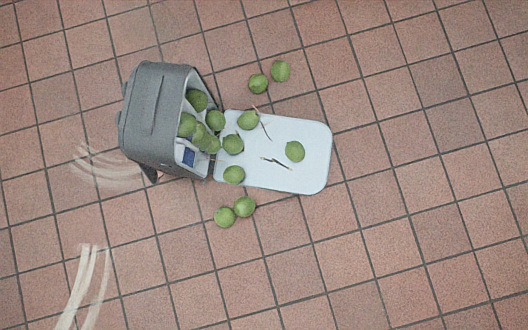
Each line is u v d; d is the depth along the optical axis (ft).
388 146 3.505
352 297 3.335
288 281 3.380
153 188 3.553
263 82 3.446
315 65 3.646
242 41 3.714
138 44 3.763
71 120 3.685
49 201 3.582
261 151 3.523
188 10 3.789
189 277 3.433
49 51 3.797
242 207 3.270
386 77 3.598
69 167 3.619
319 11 3.722
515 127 3.475
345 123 3.554
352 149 3.517
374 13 3.692
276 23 3.725
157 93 2.377
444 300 3.294
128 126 2.403
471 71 3.568
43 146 3.661
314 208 3.458
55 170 3.622
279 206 3.475
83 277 3.467
